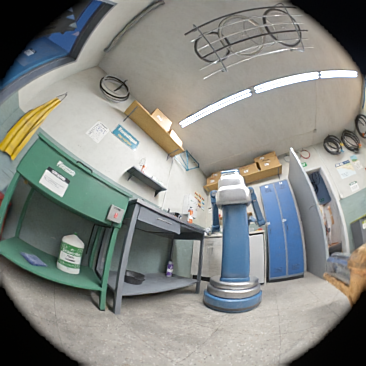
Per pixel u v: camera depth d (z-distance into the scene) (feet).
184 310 2.035
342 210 2.895
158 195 5.895
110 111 4.369
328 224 9.411
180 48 3.348
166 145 6.843
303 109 4.265
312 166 5.631
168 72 4.529
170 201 6.527
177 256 5.742
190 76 4.664
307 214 3.961
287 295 1.766
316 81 2.294
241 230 3.328
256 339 0.538
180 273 5.489
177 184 7.473
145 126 5.775
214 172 10.400
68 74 2.156
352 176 2.666
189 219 4.416
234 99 5.286
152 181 5.108
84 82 3.070
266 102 4.973
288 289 2.160
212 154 9.399
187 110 6.481
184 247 6.419
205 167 10.884
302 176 4.079
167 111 6.644
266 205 5.907
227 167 10.478
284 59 2.408
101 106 3.957
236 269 2.707
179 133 8.049
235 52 2.641
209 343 0.718
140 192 5.028
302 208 4.684
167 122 6.328
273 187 6.094
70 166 1.636
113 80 4.327
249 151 8.474
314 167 5.456
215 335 0.934
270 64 3.026
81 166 1.814
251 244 5.045
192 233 5.213
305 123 4.965
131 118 5.348
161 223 3.139
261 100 4.978
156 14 1.553
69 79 2.356
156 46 3.225
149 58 3.795
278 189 5.821
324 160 4.940
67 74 2.097
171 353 0.477
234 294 2.096
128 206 2.893
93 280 1.586
